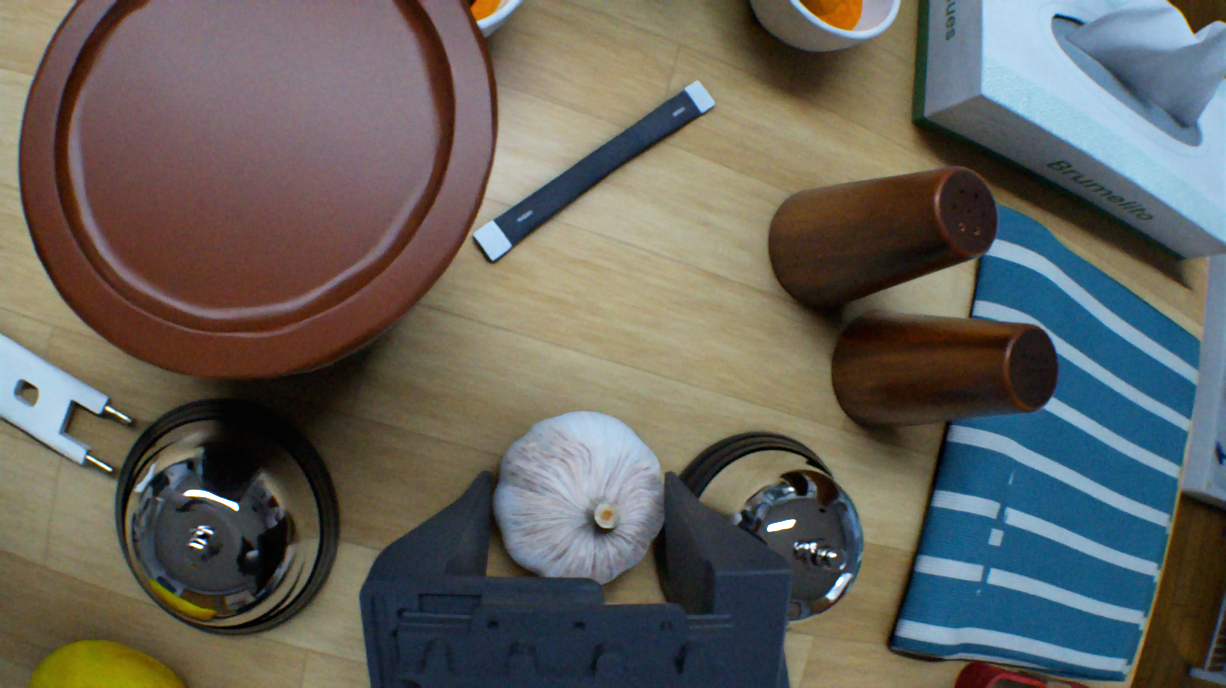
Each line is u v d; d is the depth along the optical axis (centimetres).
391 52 14.9
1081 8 32.9
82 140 13.1
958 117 33.4
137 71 13.4
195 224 13.9
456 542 22.2
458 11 14.9
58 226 12.7
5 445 24.5
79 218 13.1
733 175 32.7
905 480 35.2
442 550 21.5
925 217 24.7
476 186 15.1
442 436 29.4
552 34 30.6
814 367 33.8
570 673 18.7
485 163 15.1
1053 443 37.6
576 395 30.8
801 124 33.7
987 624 36.2
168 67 13.6
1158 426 40.4
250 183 14.2
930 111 34.0
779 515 28.1
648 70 31.7
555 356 30.6
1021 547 37.0
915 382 29.3
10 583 24.4
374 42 14.8
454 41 14.9
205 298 13.9
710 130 32.5
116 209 13.4
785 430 33.4
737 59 32.9
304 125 14.4
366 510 28.6
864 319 33.6
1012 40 31.2
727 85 32.7
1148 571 40.3
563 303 30.7
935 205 24.3
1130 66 32.7
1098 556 38.9
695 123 32.3
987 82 30.6
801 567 28.0
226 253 14.0
